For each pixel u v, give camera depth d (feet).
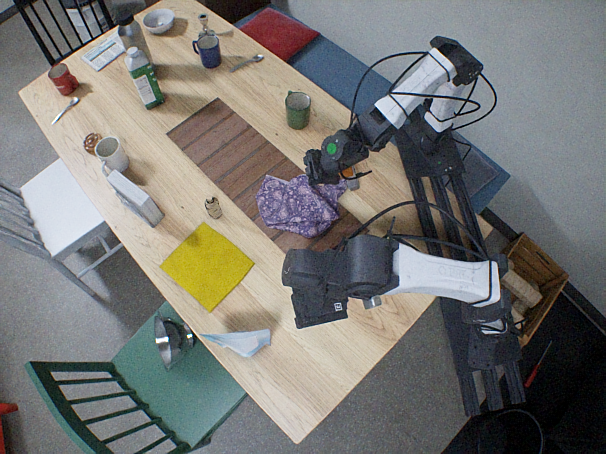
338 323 3.271
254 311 3.299
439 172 3.724
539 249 5.400
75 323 5.572
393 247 1.757
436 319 5.740
